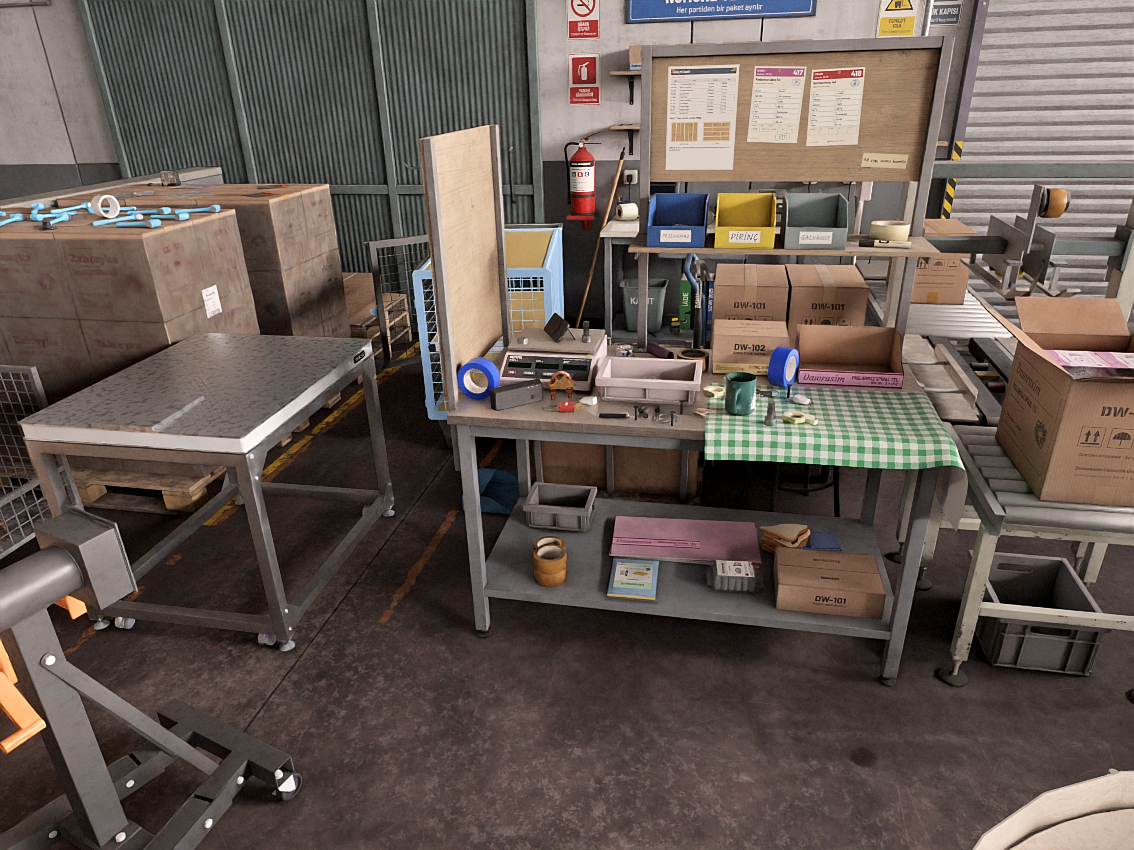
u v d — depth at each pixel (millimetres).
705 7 4458
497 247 2579
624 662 2413
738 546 2603
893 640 2222
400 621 2625
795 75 2235
